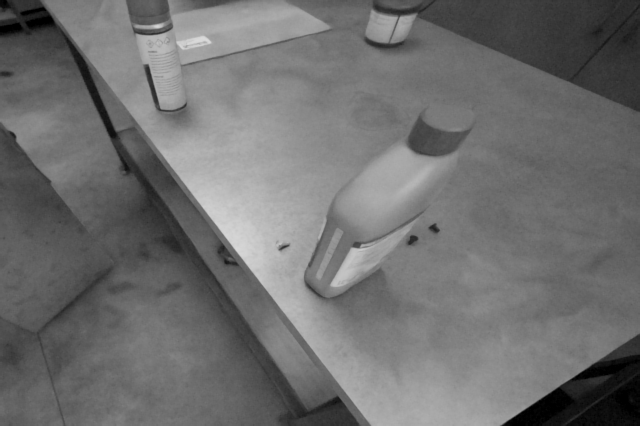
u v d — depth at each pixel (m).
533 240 0.439
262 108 0.627
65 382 1.183
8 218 0.939
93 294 1.380
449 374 0.348
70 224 1.136
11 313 1.137
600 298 0.390
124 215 1.621
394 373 0.350
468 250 0.434
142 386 1.168
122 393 1.156
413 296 0.399
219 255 1.162
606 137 0.550
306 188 0.506
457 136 0.223
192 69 0.716
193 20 0.845
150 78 0.568
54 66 2.474
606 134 0.554
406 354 0.361
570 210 0.466
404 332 0.375
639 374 0.702
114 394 1.155
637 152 0.527
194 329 1.281
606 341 0.362
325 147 0.558
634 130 0.558
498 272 0.414
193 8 0.897
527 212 0.466
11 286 1.075
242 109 0.627
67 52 2.593
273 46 0.763
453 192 0.492
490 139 0.556
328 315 0.389
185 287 1.386
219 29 0.812
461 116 0.226
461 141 0.231
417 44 0.747
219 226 0.469
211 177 0.526
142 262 1.463
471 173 0.513
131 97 0.662
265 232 0.461
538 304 0.389
